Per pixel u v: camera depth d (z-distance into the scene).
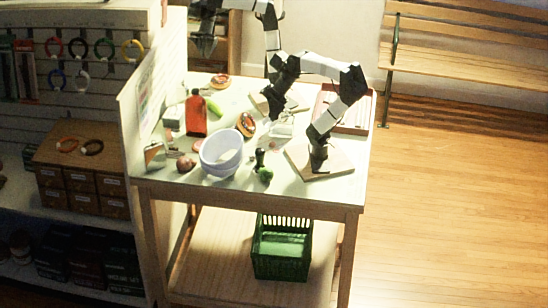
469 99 4.723
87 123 2.472
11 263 2.659
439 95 4.698
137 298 2.712
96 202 2.361
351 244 2.487
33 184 2.480
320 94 2.873
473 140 4.362
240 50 4.397
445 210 3.754
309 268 2.985
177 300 2.731
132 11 2.211
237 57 4.333
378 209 3.663
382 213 3.643
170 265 2.987
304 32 4.374
